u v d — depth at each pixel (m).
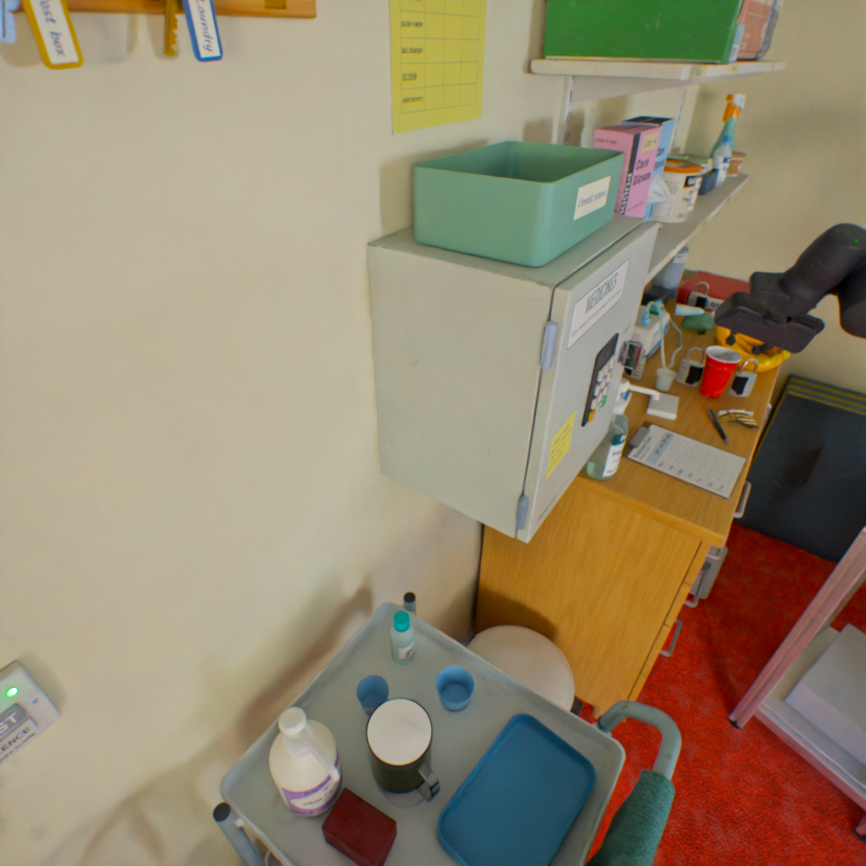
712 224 1.821
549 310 0.537
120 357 0.432
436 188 0.574
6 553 0.408
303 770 0.606
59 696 0.492
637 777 1.380
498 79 0.737
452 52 0.635
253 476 0.610
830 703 1.282
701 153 1.739
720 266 1.870
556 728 0.748
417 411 0.723
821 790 1.343
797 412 1.780
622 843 0.535
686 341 1.532
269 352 0.565
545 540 1.208
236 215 0.475
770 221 1.717
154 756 0.632
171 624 0.582
